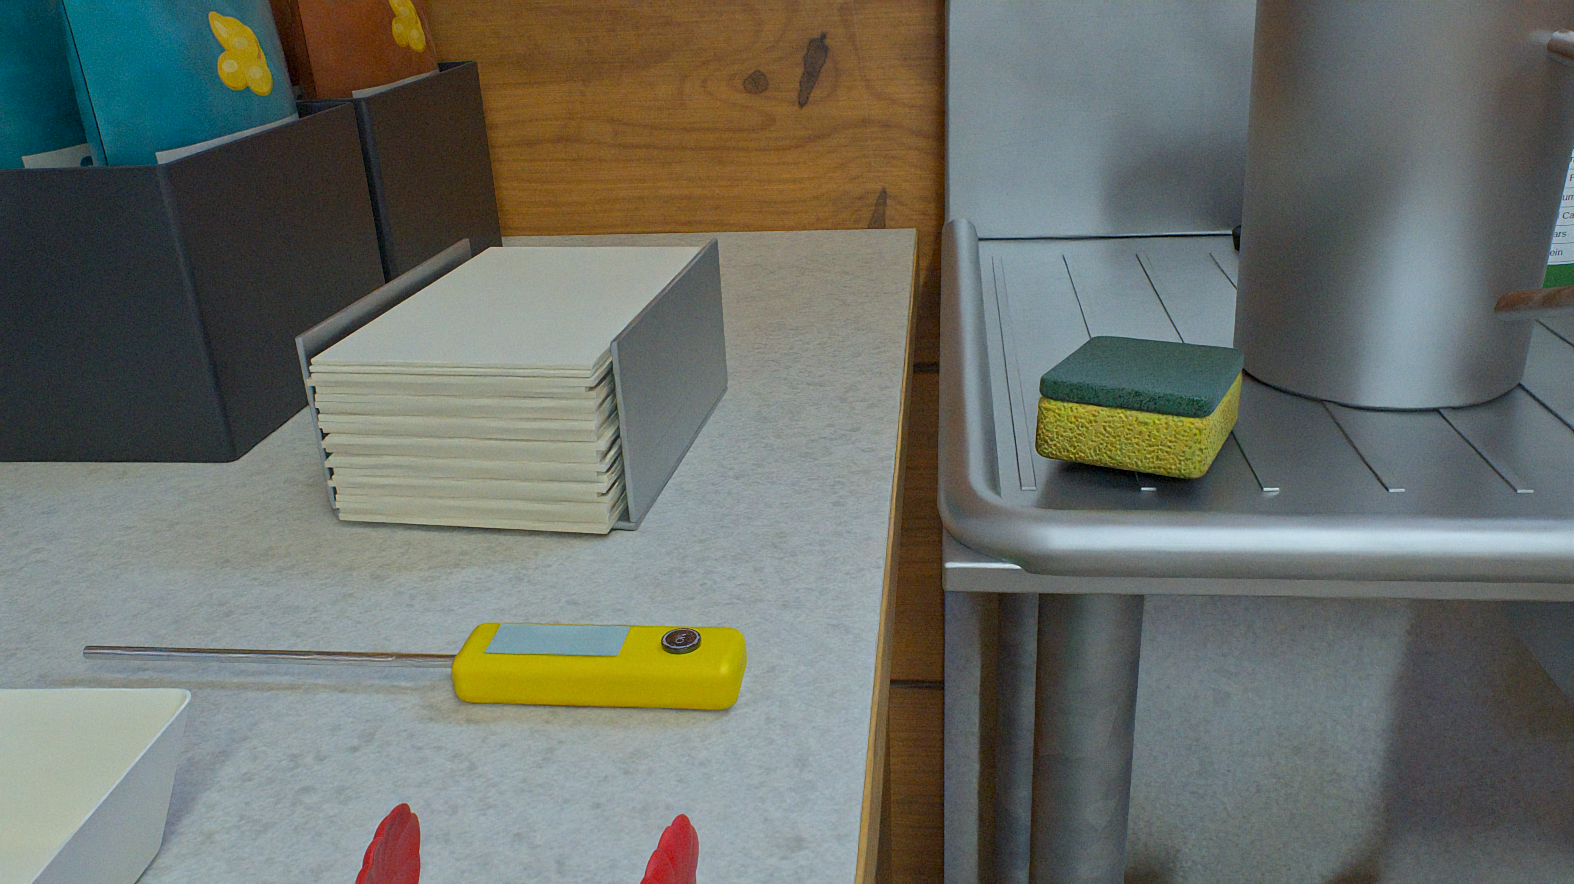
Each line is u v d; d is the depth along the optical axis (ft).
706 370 1.837
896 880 3.699
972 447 1.598
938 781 3.542
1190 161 2.658
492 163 2.990
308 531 1.582
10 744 1.037
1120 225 2.727
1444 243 1.655
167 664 1.306
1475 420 1.726
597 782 1.092
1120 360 1.665
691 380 1.758
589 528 1.508
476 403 1.472
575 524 1.516
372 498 1.554
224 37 1.851
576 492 1.497
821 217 2.948
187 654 1.264
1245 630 3.198
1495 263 1.671
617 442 1.537
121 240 1.680
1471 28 1.544
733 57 2.828
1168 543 1.375
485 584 1.432
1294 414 1.777
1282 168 1.749
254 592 1.441
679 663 1.167
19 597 1.457
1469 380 1.738
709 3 2.788
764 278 2.577
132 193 1.651
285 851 1.029
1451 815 3.341
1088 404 1.551
